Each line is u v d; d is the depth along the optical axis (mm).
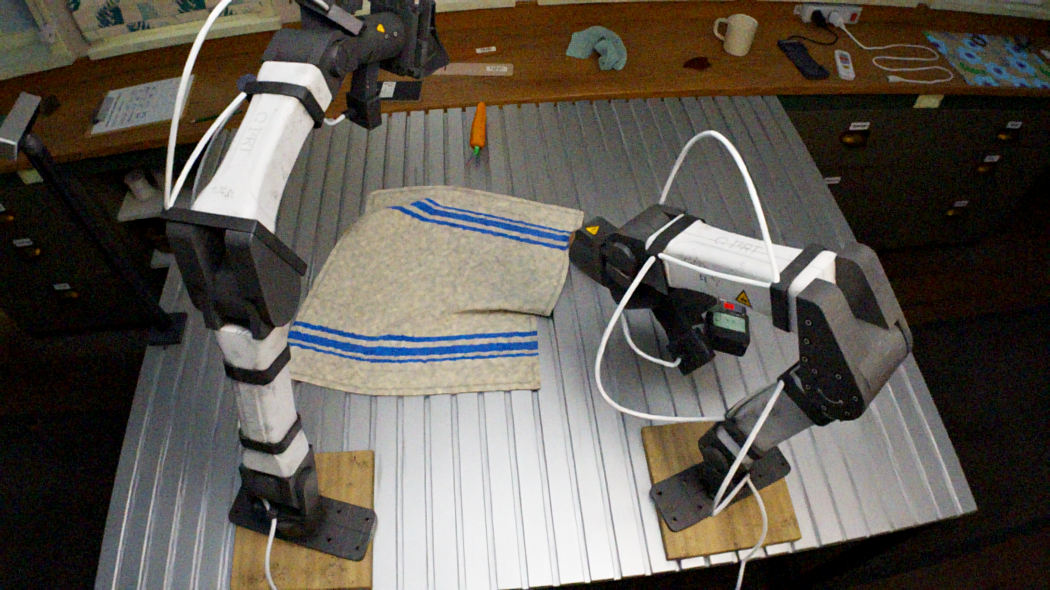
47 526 1605
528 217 1133
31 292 1763
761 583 1546
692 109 1334
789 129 1298
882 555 1571
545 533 803
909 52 1601
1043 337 1990
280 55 598
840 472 843
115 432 1800
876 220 1990
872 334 490
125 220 1627
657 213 652
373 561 779
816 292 465
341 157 1242
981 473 1697
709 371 947
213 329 577
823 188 1189
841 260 492
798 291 484
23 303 1799
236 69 1528
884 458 853
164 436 879
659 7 1615
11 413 1829
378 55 714
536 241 1099
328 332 987
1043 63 1624
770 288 495
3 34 1472
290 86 569
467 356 961
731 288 561
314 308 1015
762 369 961
